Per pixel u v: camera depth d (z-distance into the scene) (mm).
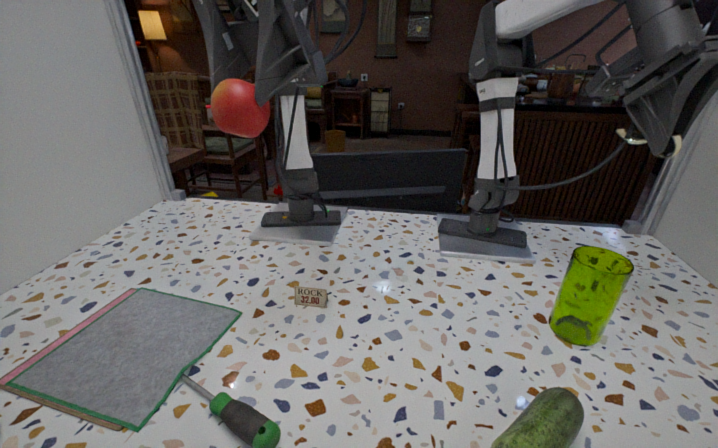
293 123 670
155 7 4784
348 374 478
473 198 759
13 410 427
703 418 425
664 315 589
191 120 2303
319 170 1867
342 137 3839
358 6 4344
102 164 808
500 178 738
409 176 1963
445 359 503
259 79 352
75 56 724
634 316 587
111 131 824
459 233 801
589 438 402
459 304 611
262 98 362
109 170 828
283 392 453
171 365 471
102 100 794
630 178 2076
